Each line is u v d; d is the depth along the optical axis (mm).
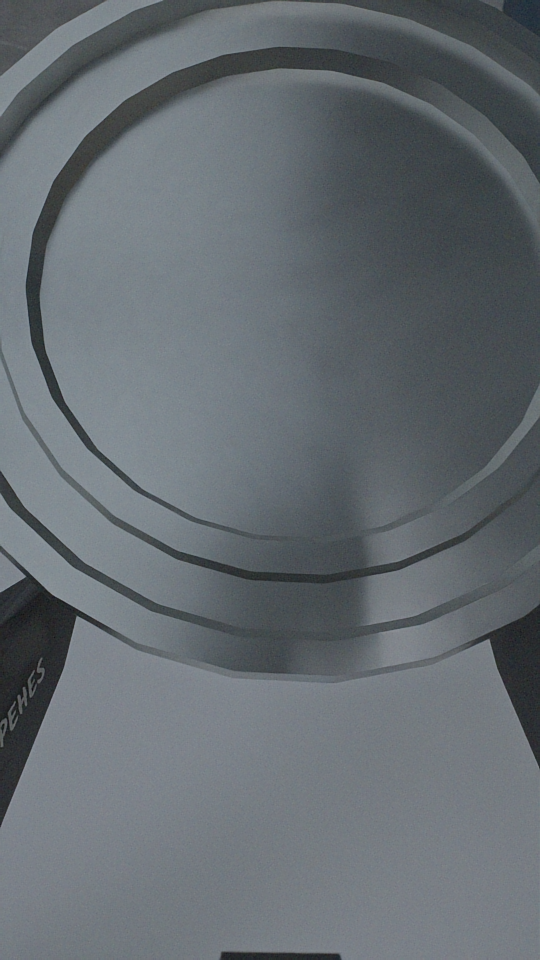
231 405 88
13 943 377
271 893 375
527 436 84
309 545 80
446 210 95
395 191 95
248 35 98
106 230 94
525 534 83
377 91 99
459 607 78
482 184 96
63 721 428
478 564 82
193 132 97
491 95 96
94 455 83
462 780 391
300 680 77
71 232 93
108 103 95
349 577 81
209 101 99
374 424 87
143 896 381
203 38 98
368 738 406
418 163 96
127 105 96
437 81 96
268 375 89
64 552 80
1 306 88
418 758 398
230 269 92
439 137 97
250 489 85
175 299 91
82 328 90
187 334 90
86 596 78
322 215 94
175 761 411
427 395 88
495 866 371
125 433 87
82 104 97
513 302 91
